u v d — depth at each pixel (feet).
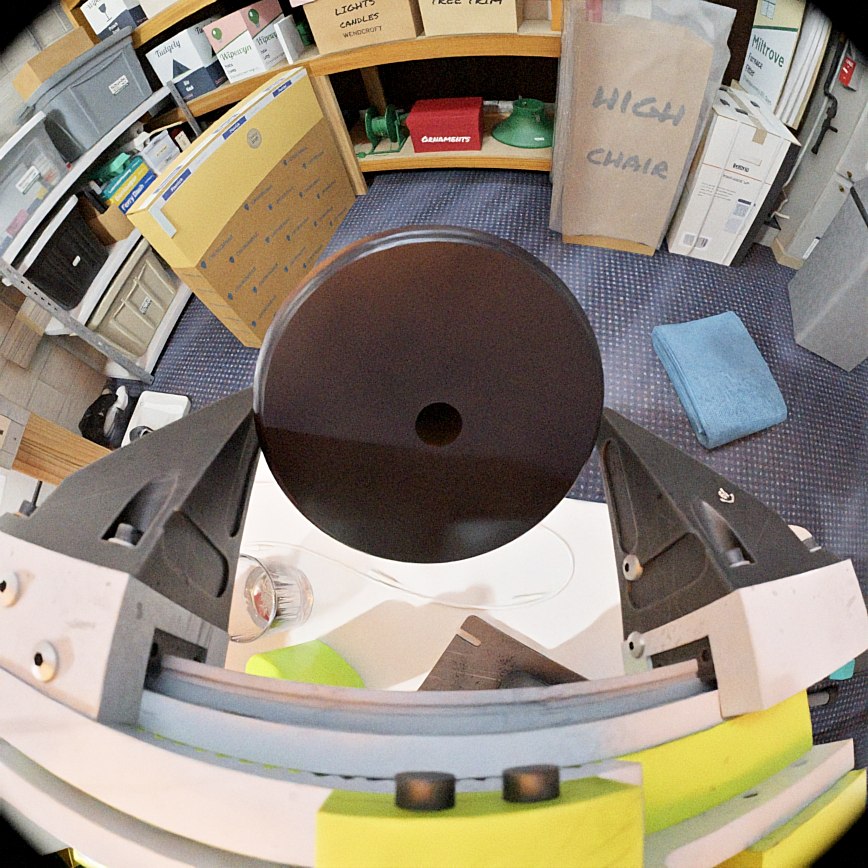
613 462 0.305
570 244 4.740
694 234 4.045
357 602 1.246
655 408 3.747
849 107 1.626
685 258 4.404
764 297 3.998
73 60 1.880
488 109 5.291
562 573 1.177
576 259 4.626
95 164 3.910
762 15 1.720
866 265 2.126
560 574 1.177
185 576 0.179
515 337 0.254
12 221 2.352
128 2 2.009
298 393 0.253
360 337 0.244
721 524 0.205
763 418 3.214
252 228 3.932
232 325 4.450
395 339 0.247
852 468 2.978
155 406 4.886
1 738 2.365
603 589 1.134
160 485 0.194
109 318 4.185
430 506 0.295
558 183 5.283
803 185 3.150
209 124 5.055
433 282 0.236
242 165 3.415
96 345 3.970
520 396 0.270
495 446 0.282
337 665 1.087
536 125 4.605
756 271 4.166
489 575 1.215
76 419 4.896
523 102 4.646
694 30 3.654
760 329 3.846
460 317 0.246
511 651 1.083
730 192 3.241
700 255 4.318
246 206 3.714
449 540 0.308
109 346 4.191
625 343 4.076
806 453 3.205
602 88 2.621
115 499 0.172
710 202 3.472
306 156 4.327
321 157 4.621
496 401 0.269
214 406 0.274
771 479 3.217
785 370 3.595
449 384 0.262
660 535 0.227
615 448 0.304
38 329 3.693
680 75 2.158
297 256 4.903
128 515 0.171
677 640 0.188
